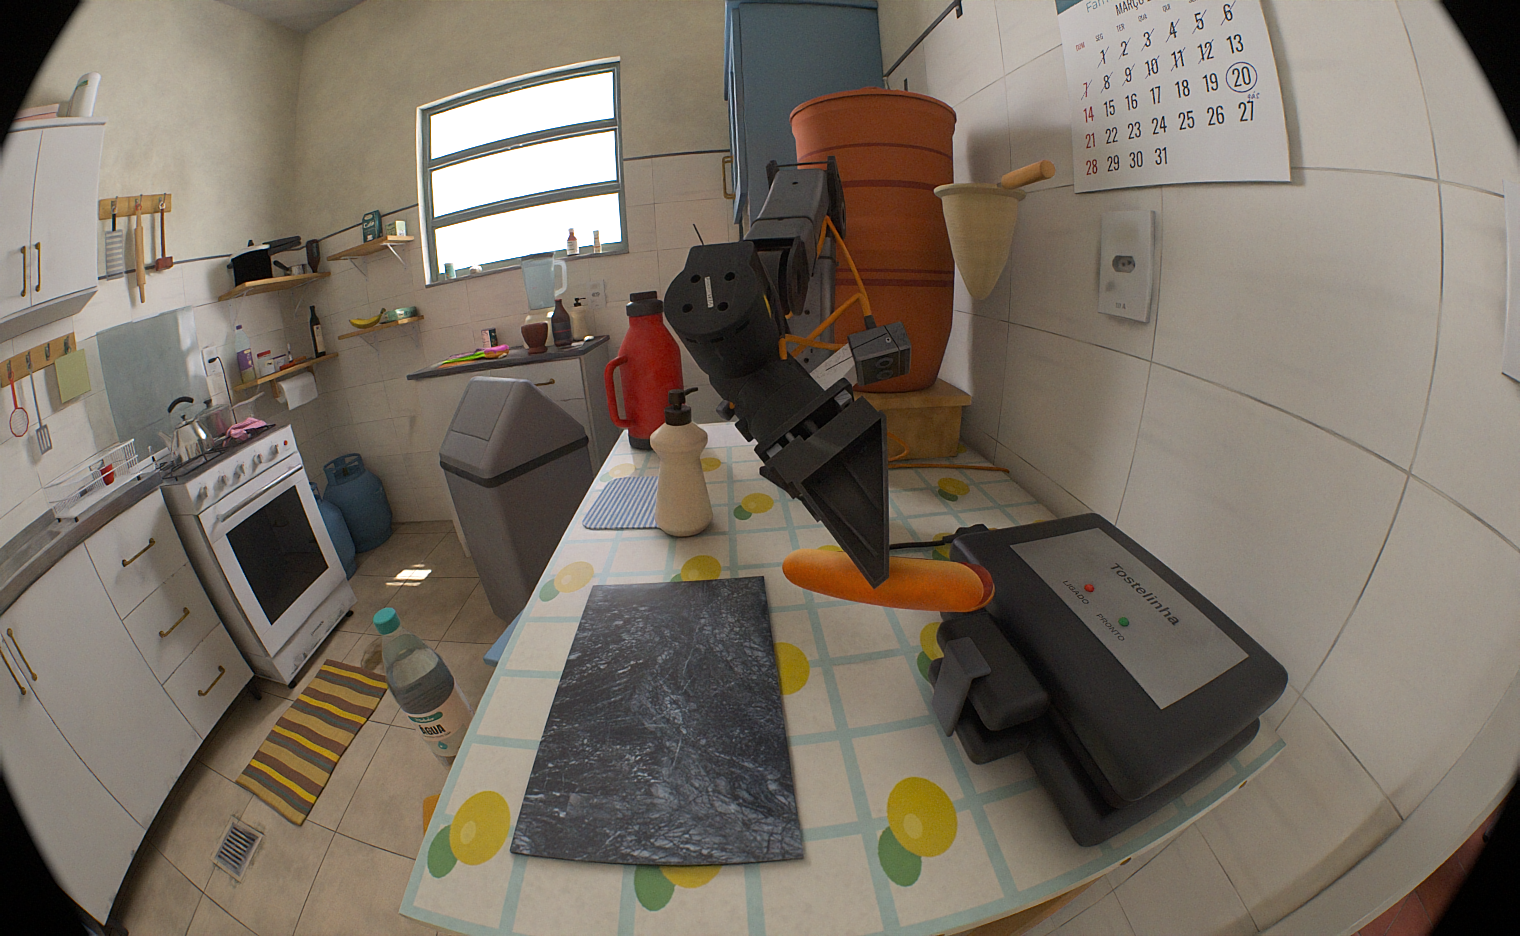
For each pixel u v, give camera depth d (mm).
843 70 944
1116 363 444
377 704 1067
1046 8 368
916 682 343
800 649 389
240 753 717
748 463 779
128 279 584
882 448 262
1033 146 506
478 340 1899
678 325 269
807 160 635
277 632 1004
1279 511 240
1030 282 591
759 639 400
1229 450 296
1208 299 298
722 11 1436
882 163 572
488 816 230
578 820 236
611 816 241
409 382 1930
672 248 1837
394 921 496
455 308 1830
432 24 1262
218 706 722
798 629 413
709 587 473
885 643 388
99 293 451
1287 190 179
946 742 286
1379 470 140
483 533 1279
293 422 1663
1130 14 249
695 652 387
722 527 590
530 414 1219
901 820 235
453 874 184
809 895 195
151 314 717
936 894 185
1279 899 116
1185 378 344
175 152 624
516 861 203
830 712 324
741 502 651
